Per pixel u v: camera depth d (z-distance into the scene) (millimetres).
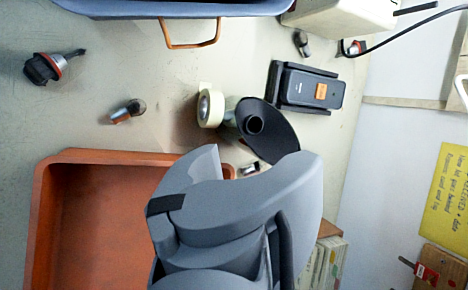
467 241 366
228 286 102
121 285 349
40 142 277
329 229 479
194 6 199
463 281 359
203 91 333
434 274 374
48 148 282
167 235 117
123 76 304
